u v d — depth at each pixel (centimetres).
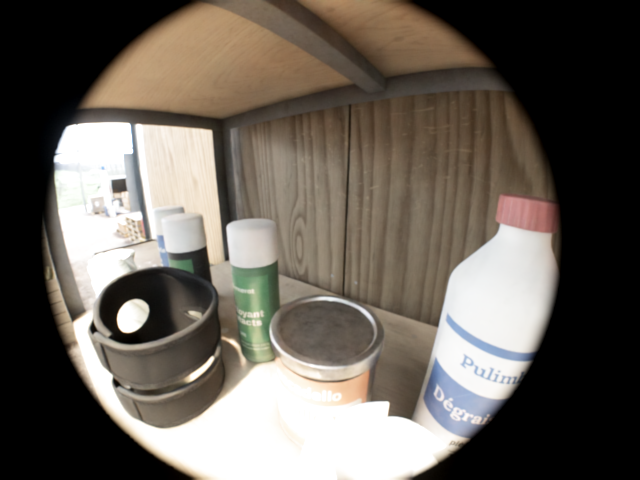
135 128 369.0
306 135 48.8
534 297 10.6
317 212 51.8
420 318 42.5
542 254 11.2
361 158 42.6
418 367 30.2
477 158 31.3
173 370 20.0
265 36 22.6
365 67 28.0
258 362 32.0
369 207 44.0
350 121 43.0
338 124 43.8
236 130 62.2
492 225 32.0
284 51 26.3
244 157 62.7
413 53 25.5
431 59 26.5
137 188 423.1
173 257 33.9
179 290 30.3
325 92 41.2
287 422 20.9
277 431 22.4
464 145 32.0
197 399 23.1
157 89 35.0
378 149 40.3
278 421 23.6
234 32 21.4
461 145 32.2
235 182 67.6
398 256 42.6
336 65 26.2
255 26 20.6
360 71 27.8
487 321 12.1
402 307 44.4
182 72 29.9
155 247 101.6
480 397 12.7
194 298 30.1
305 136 49.1
